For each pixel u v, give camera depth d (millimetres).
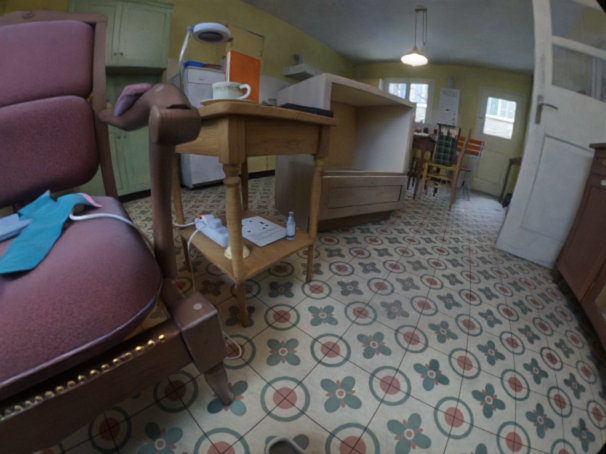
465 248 1205
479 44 2029
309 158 1121
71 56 294
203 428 340
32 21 182
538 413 263
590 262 475
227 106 343
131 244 242
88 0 751
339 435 350
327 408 412
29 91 229
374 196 1297
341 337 618
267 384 466
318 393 450
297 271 937
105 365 160
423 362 514
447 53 2711
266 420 379
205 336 268
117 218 299
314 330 643
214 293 766
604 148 414
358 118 1686
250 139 444
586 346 368
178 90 185
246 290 800
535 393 320
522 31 1259
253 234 775
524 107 2455
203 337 266
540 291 745
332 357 551
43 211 257
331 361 539
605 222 406
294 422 379
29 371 91
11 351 81
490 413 324
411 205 2036
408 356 540
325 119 563
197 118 195
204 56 2042
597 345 342
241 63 583
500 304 705
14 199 265
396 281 889
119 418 300
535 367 396
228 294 770
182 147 576
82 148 376
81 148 374
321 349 576
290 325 658
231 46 2000
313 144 616
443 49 2620
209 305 282
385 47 3168
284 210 1536
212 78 1751
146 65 1434
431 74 3458
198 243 697
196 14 1712
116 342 178
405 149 1341
